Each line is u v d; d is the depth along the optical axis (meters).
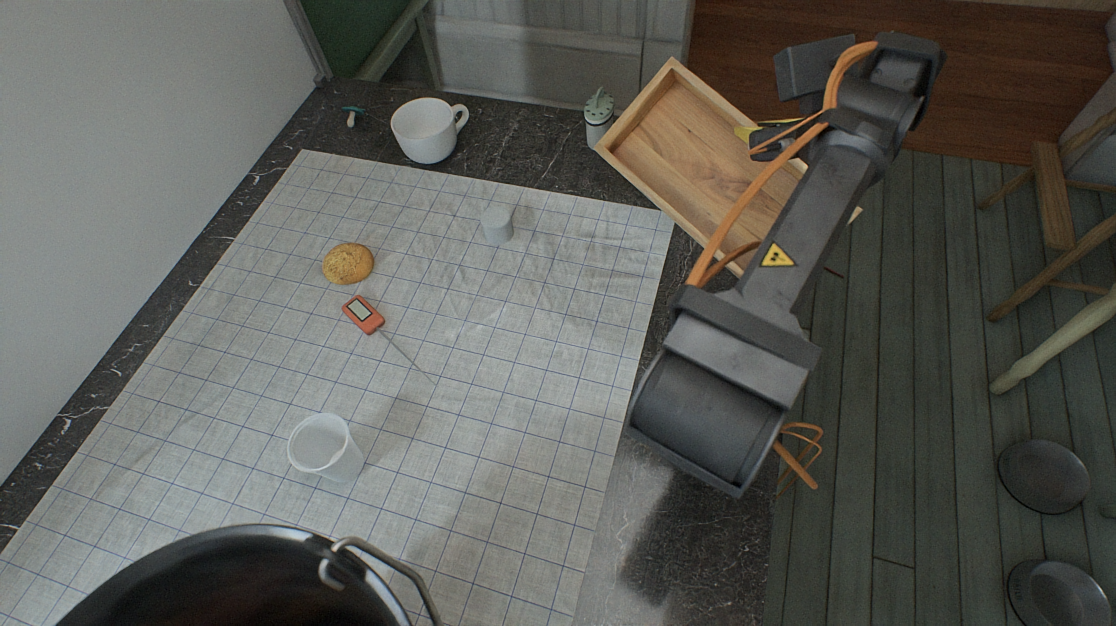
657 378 0.348
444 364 0.791
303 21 1.051
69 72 0.719
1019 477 1.338
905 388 1.527
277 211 0.969
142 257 0.866
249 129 1.010
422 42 2.070
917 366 1.558
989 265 1.711
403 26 1.888
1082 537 1.310
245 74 0.977
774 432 0.322
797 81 0.547
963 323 1.616
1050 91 2.083
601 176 0.961
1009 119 2.024
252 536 0.425
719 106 0.731
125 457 0.752
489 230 0.869
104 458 0.753
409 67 2.297
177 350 0.835
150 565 0.420
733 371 0.339
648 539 0.654
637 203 0.923
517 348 0.797
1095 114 1.780
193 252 0.935
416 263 0.889
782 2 2.491
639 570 0.638
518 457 0.714
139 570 0.419
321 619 0.572
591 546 0.654
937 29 2.317
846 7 2.439
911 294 1.677
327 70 1.143
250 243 0.935
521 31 2.025
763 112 2.123
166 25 0.826
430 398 0.766
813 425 0.701
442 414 0.752
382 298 0.858
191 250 0.938
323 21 1.581
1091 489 1.362
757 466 0.323
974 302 1.648
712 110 0.772
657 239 0.881
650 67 1.972
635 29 1.904
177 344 0.840
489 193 0.957
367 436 0.743
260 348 0.826
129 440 0.764
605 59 2.004
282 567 0.460
